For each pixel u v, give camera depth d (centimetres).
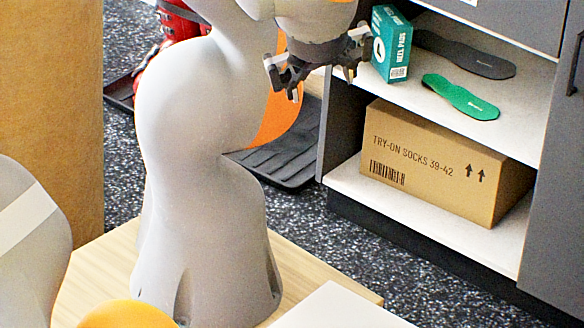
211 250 224.2
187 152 213.8
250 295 230.0
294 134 390.0
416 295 340.4
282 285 239.6
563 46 292.9
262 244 230.1
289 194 369.3
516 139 319.1
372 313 219.6
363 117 360.0
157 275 229.4
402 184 351.4
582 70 292.4
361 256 350.9
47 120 296.7
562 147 303.7
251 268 228.8
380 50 334.1
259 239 228.8
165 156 214.9
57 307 233.0
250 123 213.4
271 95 213.3
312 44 177.2
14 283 142.8
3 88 286.5
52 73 291.7
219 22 207.2
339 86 344.5
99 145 320.1
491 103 330.3
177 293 228.3
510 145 317.0
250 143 217.1
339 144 355.9
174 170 216.1
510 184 341.4
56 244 145.3
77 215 317.6
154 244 229.2
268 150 383.3
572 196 307.4
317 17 167.6
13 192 144.2
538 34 295.5
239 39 208.8
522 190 350.8
